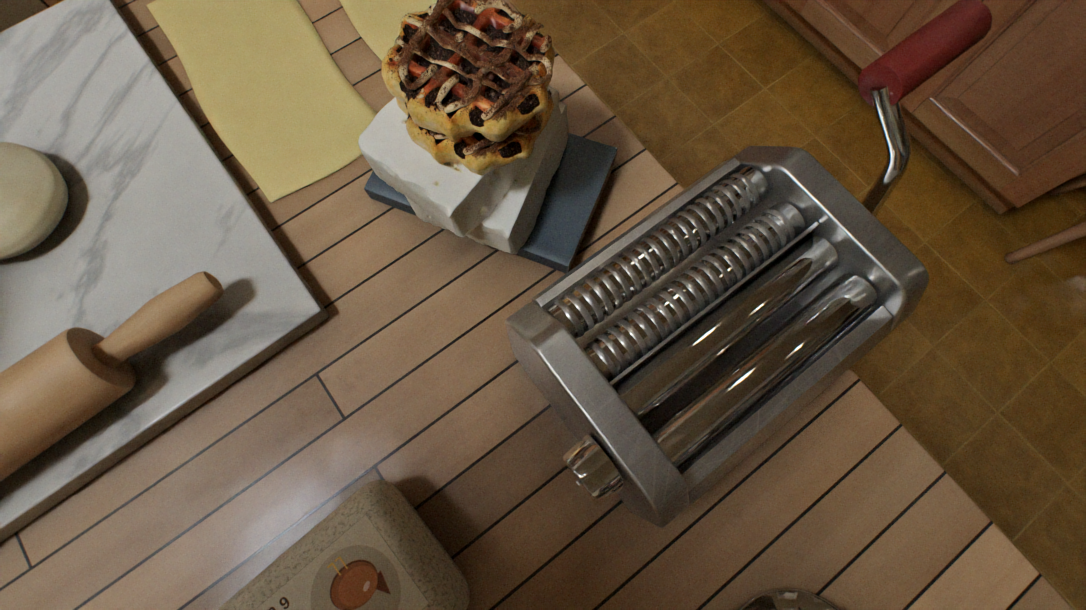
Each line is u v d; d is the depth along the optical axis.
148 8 0.517
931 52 0.265
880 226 0.305
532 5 1.662
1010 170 1.307
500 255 0.444
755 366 0.296
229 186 0.440
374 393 0.409
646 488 0.262
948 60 0.272
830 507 0.386
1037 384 1.315
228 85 0.490
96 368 0.351
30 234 0.403
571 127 0.481
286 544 0.377
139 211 0.432
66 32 0.486
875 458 0.397
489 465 0.394
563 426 0.403
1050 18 1.072
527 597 0.368
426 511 0.384
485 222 0.391
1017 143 1.258
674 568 0.374
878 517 0.384
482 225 0.393
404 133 0.371
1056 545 1.207
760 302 0.307
